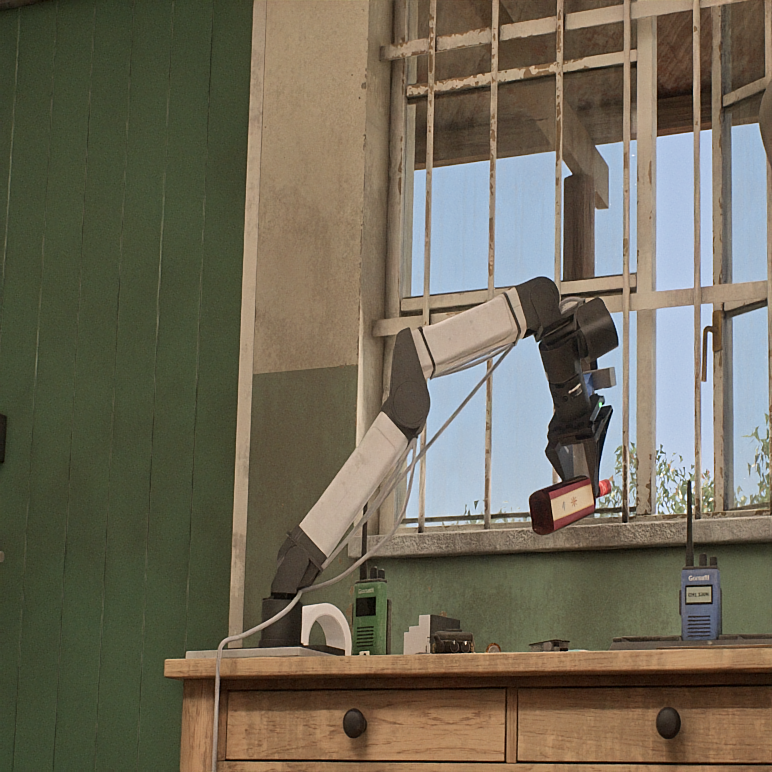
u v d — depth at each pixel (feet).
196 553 11.604
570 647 9.836
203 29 12.244
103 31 12.597
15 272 12.578
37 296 12.465
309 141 11.053
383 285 11.038
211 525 11.591
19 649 12.058
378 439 9.275
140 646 11.666
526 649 9.940
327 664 8.602
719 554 9.575
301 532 9.153
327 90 11.058
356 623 9.444
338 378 10.703
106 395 12.092
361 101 10.944
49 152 12.626
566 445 9.497
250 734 8.854
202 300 11.896
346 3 11.102
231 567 10.805
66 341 12.301
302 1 11.239
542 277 9.453
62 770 11.761
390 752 8.529
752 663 7.759
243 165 11.932
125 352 12.084
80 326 12.273
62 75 12.685
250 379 10.959
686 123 17.731
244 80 12.038
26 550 12.162
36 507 12.183
